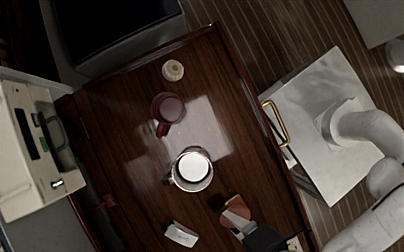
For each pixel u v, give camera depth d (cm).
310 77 84.0
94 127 80.0
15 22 60.4
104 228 77.0
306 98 84.0
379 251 36.0
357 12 152.9
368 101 84.3
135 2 113.2
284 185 80.8
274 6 160.9
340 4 161.6
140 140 80.2
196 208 80.5
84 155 79.9
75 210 55.5
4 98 32.9
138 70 80.1
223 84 80.5
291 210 80.9
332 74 84.1
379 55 162.1
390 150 57.4
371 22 144.3
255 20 160.7
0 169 32.7
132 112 80.1
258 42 160.8
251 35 160.7
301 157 84.0
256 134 80.7
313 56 161.3
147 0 113.3
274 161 80.8
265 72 160.9
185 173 80.2
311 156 84.0
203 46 80.4
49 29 105.1
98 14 113.0
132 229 80.2
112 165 80.1
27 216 39.1
